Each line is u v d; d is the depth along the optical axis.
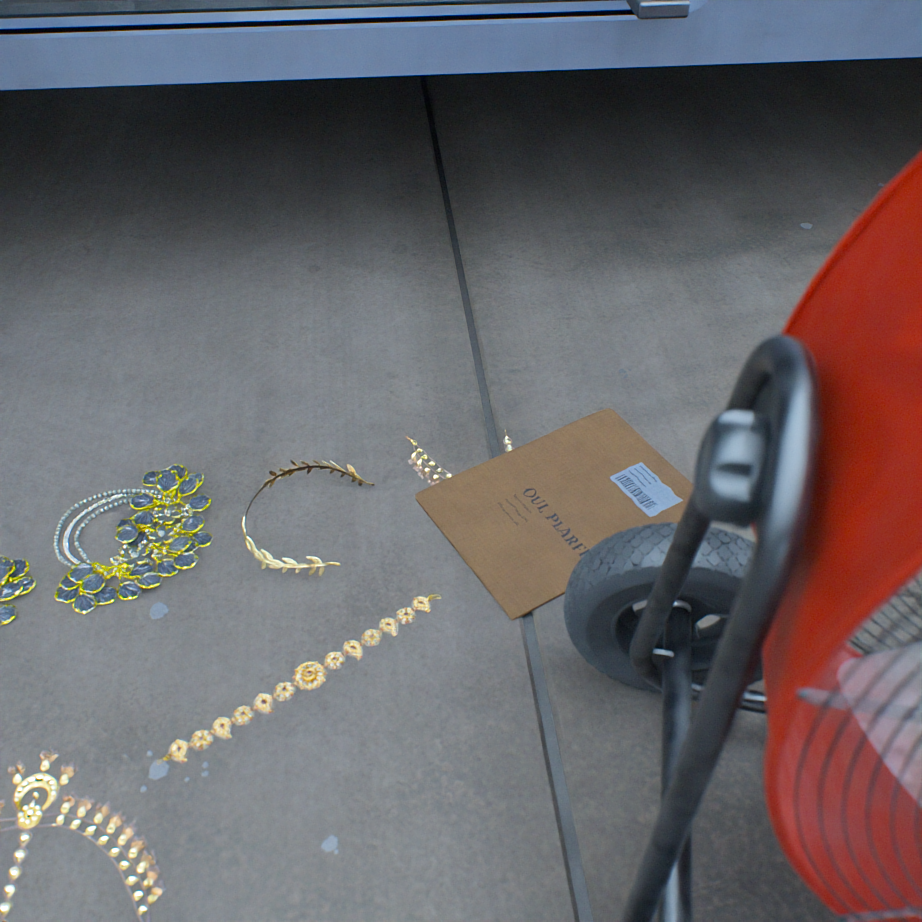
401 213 1.560
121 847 0.787
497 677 0.911
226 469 1.118
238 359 1.272
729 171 1.676
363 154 1.715
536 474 1.105
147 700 0.890
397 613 0.964
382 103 1.877
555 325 1.333
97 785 0.828
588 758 0.850
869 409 0.408
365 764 0.844
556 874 0.775
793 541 0.402
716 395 1.223
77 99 1.882
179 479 1.088
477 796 0.823
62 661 0.921
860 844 0.606
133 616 0.961
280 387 1.229
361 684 0.905
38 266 1.436
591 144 1.751
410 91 1.921
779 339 0.451
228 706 0.886
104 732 0.866
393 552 1.025
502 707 0.887
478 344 1.314
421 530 1.049
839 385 0.444
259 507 1.073
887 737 0.615
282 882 0.768
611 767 0.844
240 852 0.786
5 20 1.069
